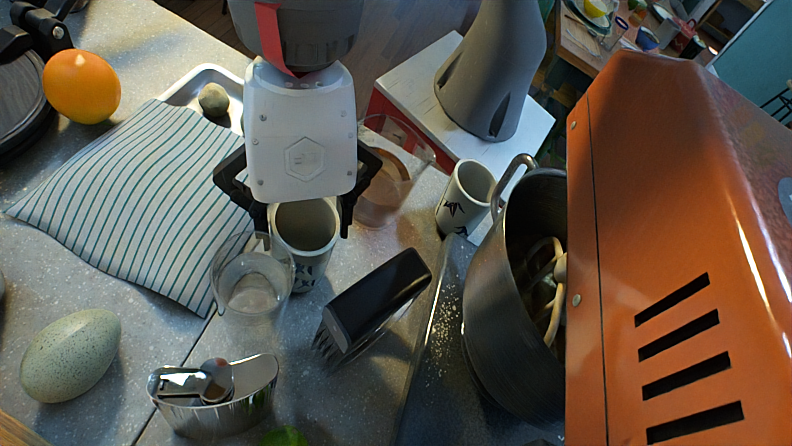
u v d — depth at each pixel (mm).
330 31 255
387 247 537
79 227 391
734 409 125
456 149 821
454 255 513
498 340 323
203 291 405
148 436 335
